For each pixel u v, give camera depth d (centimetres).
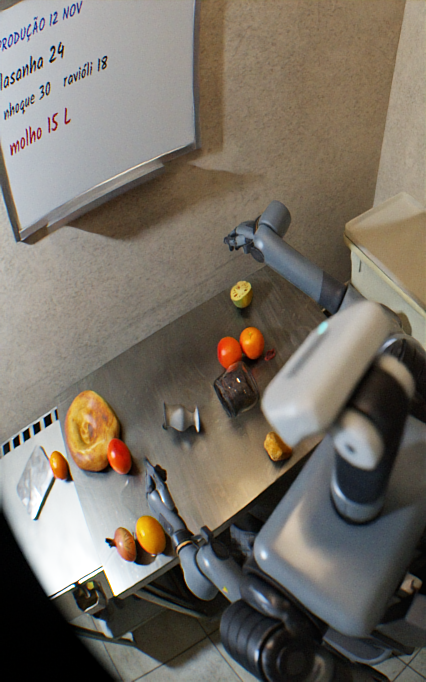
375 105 154.0
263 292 114.1
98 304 72.5
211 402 80.6
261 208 123.5
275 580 27.1
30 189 42.8
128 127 68.2
